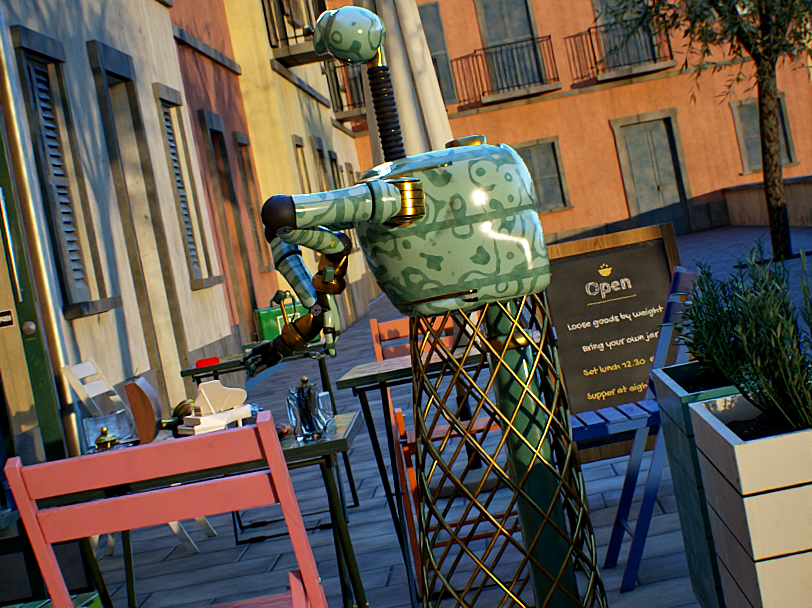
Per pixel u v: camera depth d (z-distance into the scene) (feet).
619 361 24.332
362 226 13.267
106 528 11.491
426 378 13.218
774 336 11.808
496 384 13.434
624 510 20.205
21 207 34.179
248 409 13.296
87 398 27.307
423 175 13.081
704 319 15.454
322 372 27.382
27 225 34.142
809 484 11.371
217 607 12.597
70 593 25.264
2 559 25.277
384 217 12.720
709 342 14.970
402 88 27.844
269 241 14.261
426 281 13.150
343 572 13.923
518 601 13.095
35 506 11.490
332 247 13.093
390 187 12.716
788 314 12.385
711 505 13.616
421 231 13.081
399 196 12.718
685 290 19.429
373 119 28.520
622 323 24.419
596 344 24.379
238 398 13.389
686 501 15.958
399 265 13.165
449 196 13.087
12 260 24.939
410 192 12.741
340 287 13.219
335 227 14.133
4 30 34.149
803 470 11.371
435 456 13.180
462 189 13.058
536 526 13.377
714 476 12.954
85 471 11.330
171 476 12.820
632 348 24.358
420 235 13.082
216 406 13.373
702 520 14.664
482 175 13.104
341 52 13.281
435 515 13.858
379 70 13.389
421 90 28.088
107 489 12.829
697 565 16.068
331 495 13.194
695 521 15.385
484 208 13.086
